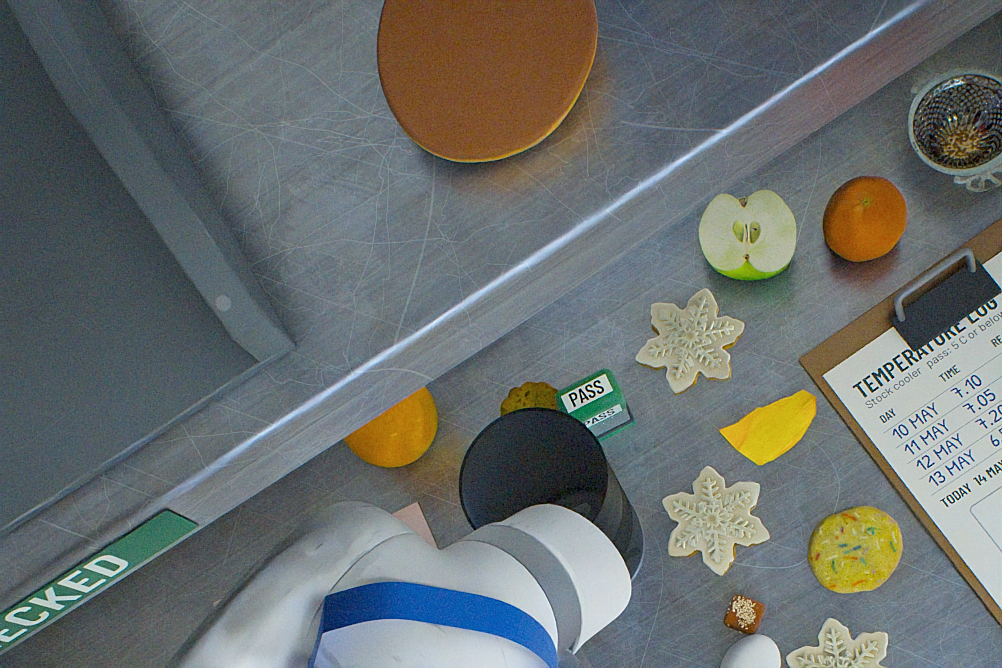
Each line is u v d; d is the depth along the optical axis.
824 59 0.350
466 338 0.379
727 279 1.002
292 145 0.378
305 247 0.373
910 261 0.976
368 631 0.505
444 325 0.365
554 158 0.361
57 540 0.376
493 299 0.366
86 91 0.324
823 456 0.970
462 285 0.362
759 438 0.977
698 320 0.994
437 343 0.372
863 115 0.998
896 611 0.945
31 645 1.080
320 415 0.375
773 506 0.972
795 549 0.965
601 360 1.014
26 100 0.393
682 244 1.013
